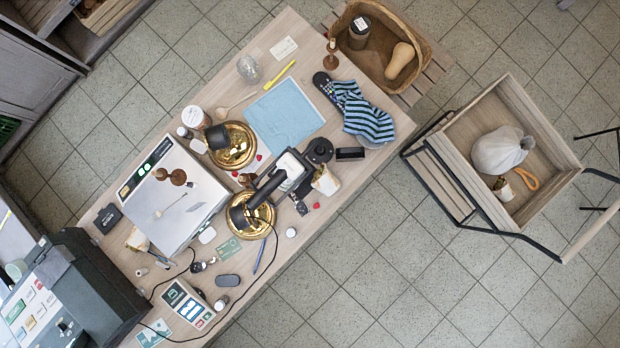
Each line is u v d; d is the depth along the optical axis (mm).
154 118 2216
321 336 2147
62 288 1057
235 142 1239
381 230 2180
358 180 1274
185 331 1247
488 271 2166
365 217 2184
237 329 2150
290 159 960
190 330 1247
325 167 1224
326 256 2172
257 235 1236
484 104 1600
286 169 959
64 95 2226
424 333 2147
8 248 1728
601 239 2174
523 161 1587
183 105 2220
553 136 1447
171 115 2217
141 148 2207
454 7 2252
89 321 1052
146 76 2230
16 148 2202
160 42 2242
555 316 2149
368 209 2186
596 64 2234
